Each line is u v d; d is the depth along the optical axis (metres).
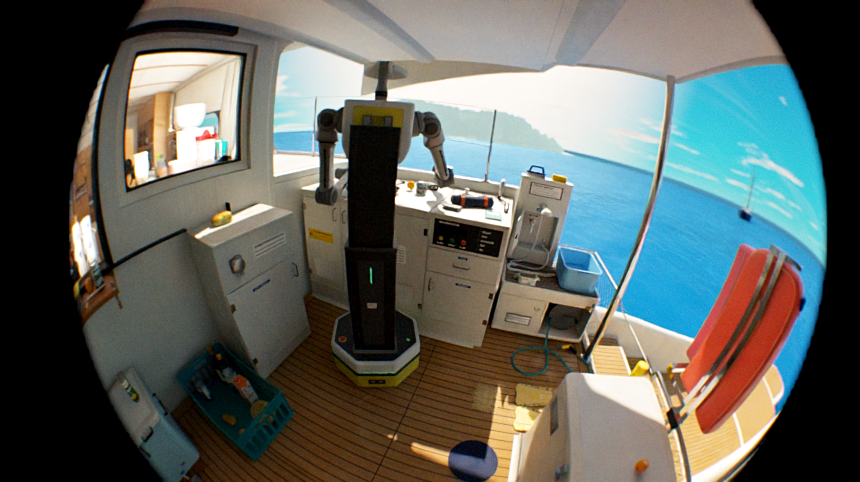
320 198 1.196
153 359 0.602
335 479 0.754
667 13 0.463
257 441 0.779
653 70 1.009
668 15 0.471
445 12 1.004
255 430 0.729
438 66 1.952
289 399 1.109
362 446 0.969
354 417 1.124
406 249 1.670
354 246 1.082
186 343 0.868
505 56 1.598
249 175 1.277
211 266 0.878
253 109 1.163
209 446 0.594
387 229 1.092
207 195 1.002
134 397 0.272
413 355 1.418
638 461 0.435
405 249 1.672
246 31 0.872
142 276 0.613
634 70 1.135
